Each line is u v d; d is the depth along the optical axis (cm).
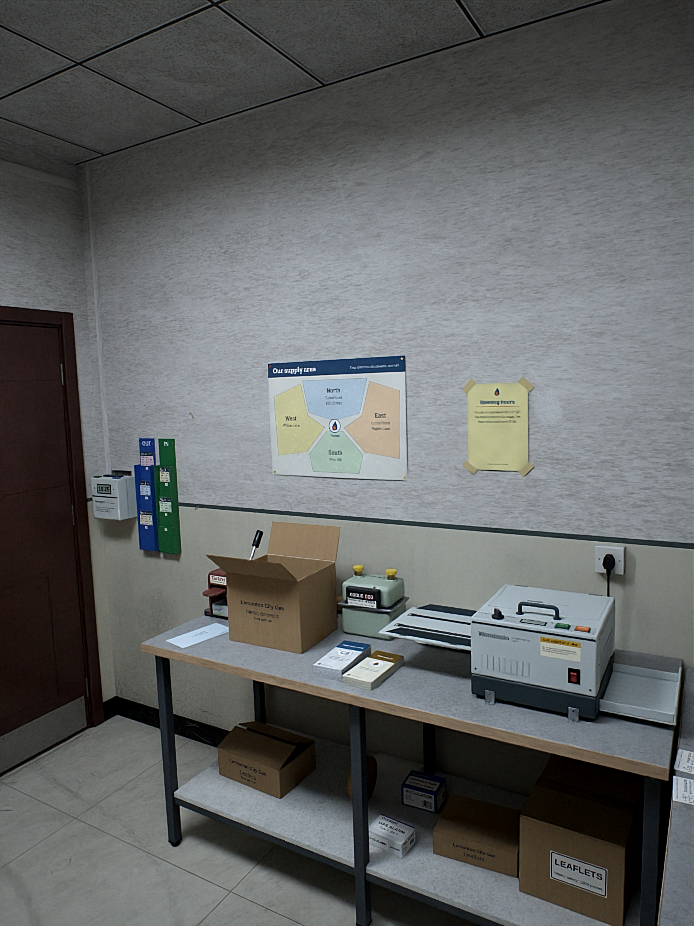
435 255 222.7
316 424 254.4
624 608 204.1
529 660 167.2
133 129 267.1
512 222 208.5
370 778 226.3
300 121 243.6
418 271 226.5
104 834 242.2
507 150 206.7
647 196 188.2
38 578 294.6
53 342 298.6
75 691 313.8
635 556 200.8
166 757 230.6
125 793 267.5
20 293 283.6
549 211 202.4
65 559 307.3
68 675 310.1
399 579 226.6
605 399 200.2
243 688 289.7
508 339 213.3
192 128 267.1
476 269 216.1
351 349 243.3
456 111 213.6
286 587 210.1
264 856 228.5
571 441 206.8
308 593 213.3
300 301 252.3
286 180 249.5
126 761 291.4
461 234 217.4
